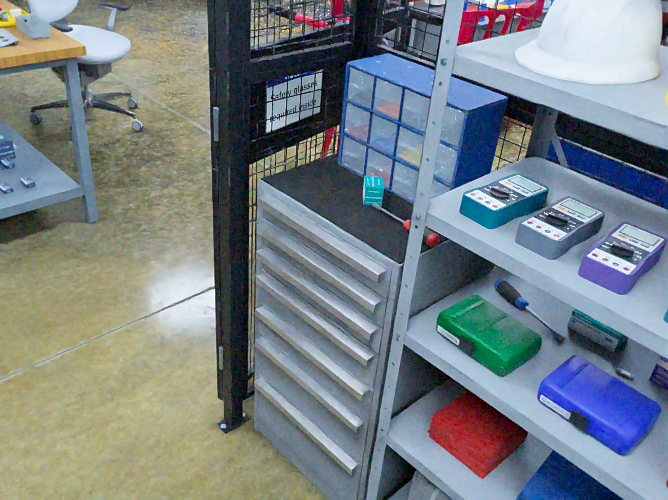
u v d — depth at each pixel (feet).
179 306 9.369
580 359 4.566
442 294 5.555
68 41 9.634
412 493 6.185
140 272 9.980
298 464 7.135
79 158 10.424
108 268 10.005
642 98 3.380
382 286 5.081
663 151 4.570
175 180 12.532
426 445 5.485
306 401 6.513
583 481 5.069
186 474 7.011
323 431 6.462
